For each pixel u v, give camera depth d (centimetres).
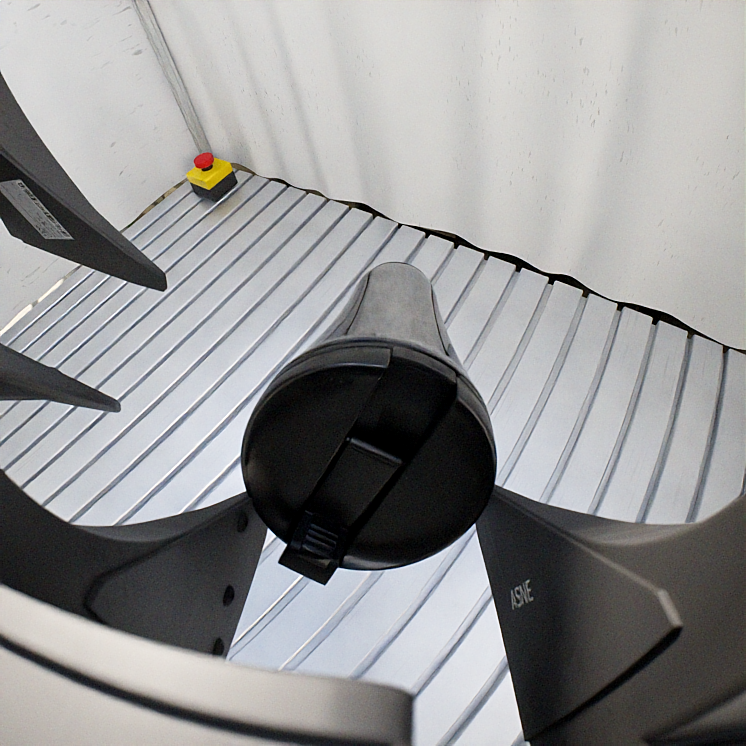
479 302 47.1
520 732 14.8
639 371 32.2
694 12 18.8
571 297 42.1
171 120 86.3
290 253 65.2
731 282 25.8
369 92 50.6
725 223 24.8
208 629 6.8
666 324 33.8
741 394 24.2
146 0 71.0
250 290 62.1
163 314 64.1
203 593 6.9
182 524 7.4
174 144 88.7
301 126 66.1
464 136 45.0
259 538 10.4
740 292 25.2
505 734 15.1
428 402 9.0
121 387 55.6
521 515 6.5
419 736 17.3
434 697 19.4
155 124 84.4
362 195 67.1
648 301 35.9
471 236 53.3
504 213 46.8
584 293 54.0
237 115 75.8
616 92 28.3
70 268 80.9
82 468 47.4
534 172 40.3
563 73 31.0
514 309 44.4
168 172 90.4
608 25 25.4
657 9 21.1
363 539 9.4
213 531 7.7
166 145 87.7
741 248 23.9
